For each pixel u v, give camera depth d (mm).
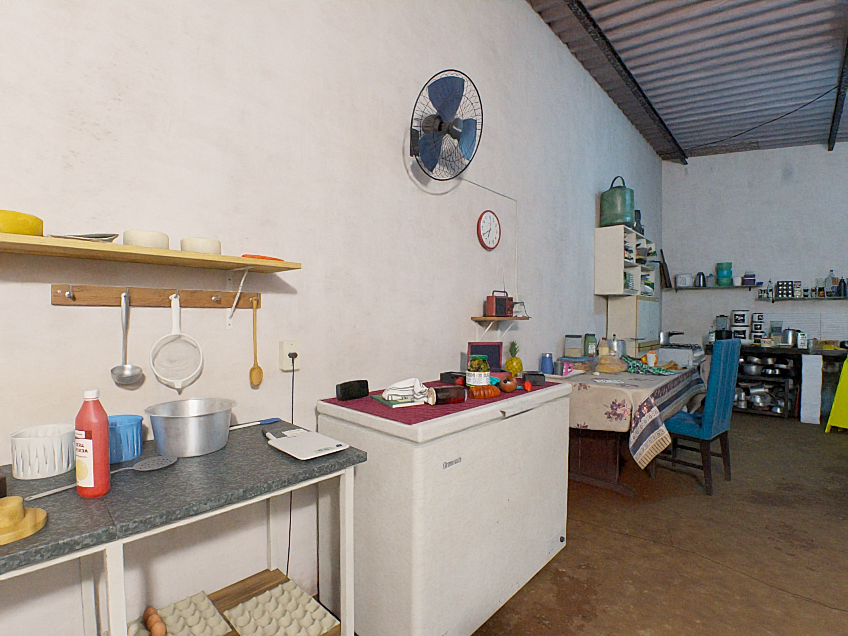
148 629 1177
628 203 4004
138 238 1144
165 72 1331
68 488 919
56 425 1086
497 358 2329
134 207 1280
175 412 1301
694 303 5973
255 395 1586
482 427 1508
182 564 1392
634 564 2009
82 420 868
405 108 2157
